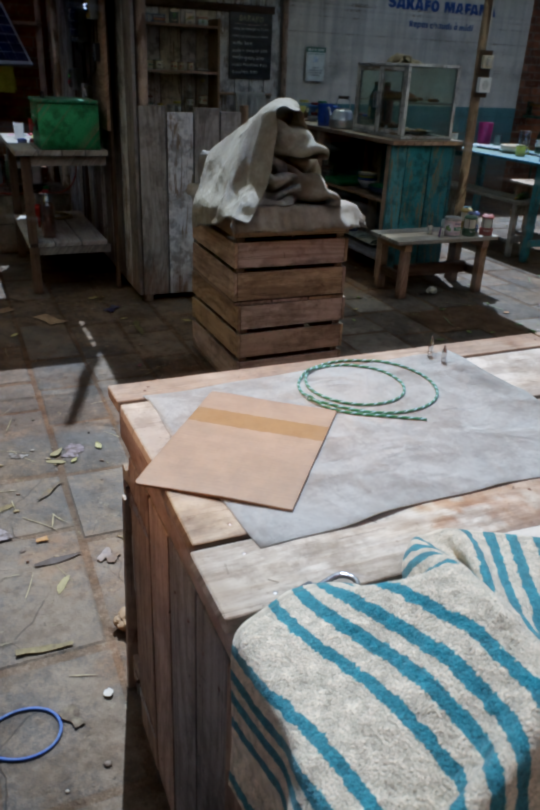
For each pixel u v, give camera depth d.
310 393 1.189
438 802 0.502
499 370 1.320
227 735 0.804
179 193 3.912
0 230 4.896
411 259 4.759
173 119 3.738
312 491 0.910
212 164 2.968
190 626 0.912
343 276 2.995
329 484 0.926
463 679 0.546
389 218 4.561
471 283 4.568
